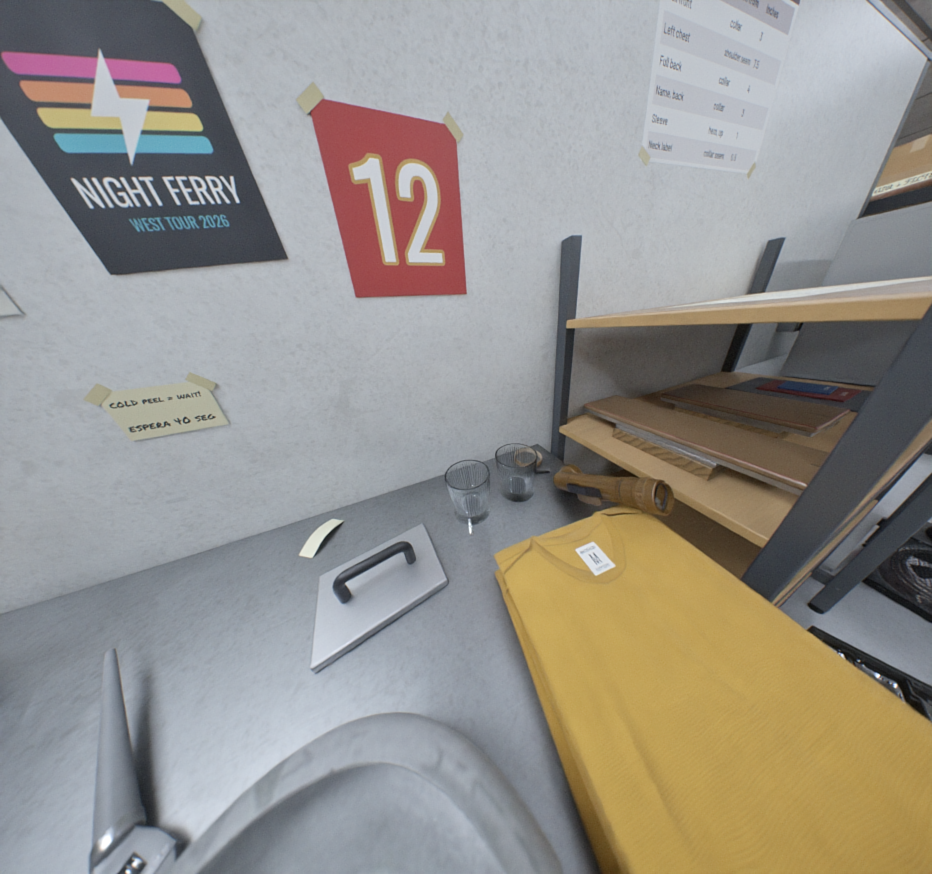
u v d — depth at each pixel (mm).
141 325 295
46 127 220
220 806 175
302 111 277
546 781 170
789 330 876
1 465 294
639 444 454
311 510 475
